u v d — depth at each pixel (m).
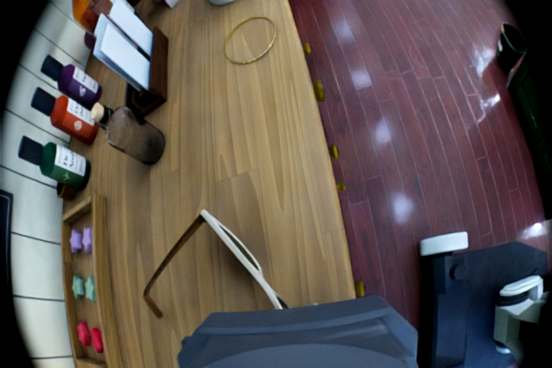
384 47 1.134
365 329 0.095
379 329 0.091
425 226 0.940
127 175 0.302
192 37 0.316
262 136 0.249
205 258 0.243
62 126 0.286
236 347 0.094
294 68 0.253
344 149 1.106
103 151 0.334
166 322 0.244
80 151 0.365
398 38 1.119
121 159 0.313
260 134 0.250
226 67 0.282
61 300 0.327
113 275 0.281
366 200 1.038
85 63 0.438
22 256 0.245
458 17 1.024
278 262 0.221
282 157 0.238
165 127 0.294
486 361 0.597
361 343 0.084
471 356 0.630
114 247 0.288
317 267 0.211
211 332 0.108
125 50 0.241
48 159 0.254
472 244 0.853
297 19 1.325
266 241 0.228
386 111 1.077
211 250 0.243
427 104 1.020
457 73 0.989
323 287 0.206
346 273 0.203
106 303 0.261
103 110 0.205
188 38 0.318
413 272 0.922
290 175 0.233
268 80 0.260
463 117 0.951
